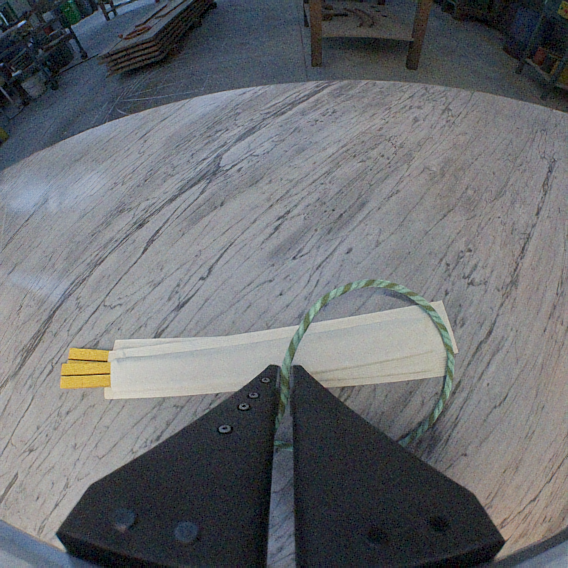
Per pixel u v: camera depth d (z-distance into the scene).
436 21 2.079
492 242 0.156
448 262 0.152
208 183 0.187
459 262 0.152
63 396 0.134
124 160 0.210
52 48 1.897
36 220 0.196
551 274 0.144
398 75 1.455
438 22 2.066
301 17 2.076
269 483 0.054
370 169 0.183
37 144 1.576
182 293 0.155
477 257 0.152
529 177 0.177
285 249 0.161
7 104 2.478
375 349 0.129
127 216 0.182
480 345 0.132
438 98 0.221
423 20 1.140
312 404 0.080
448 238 0.158
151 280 0.160
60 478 0.113
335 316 0.144
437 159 0.185
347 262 0.156
